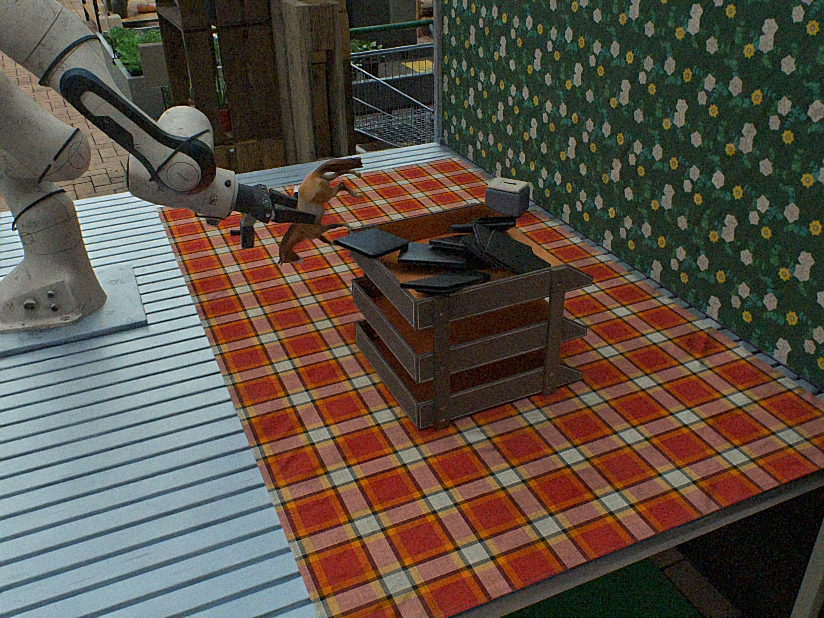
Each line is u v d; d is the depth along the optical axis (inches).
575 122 70.81
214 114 106.48
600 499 43.41
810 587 54.43
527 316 53.21
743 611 77.40
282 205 57.68
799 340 52.53
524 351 49.44
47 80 45.58
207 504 43.71
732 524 75.85
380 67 166.62
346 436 48.57
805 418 49.24
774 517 70.51
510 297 46.86
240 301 63.72
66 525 42.52
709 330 58.50
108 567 39.93
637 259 66.85
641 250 66.07
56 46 44.56
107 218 79.26
